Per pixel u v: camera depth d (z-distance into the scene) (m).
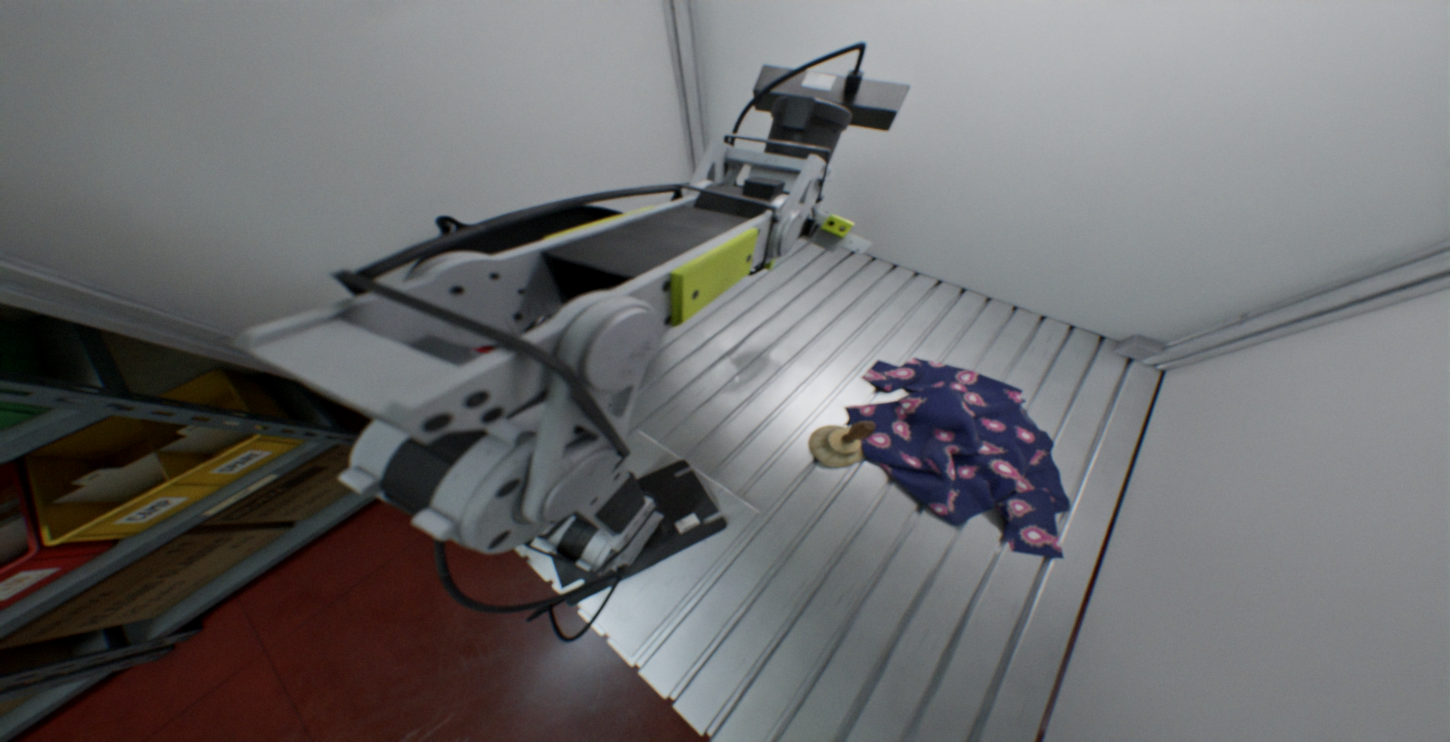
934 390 0.498
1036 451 0.498
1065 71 0.395
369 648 0.993
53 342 0.661
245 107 0.342
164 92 0.308
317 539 1.164
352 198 0.440
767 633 0.390
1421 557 0.243
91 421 0.589
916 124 0.518
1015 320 0.655
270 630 1.022
